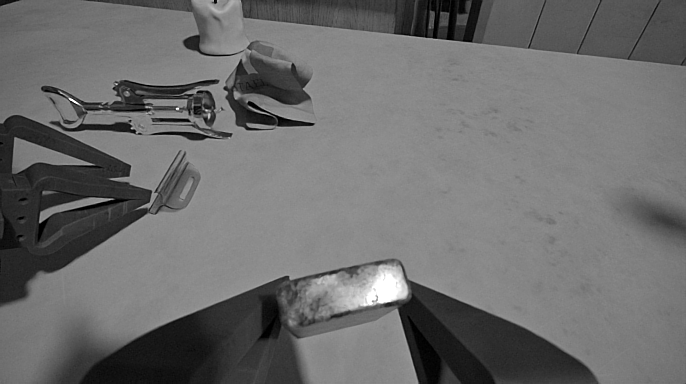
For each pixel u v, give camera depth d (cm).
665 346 22.5
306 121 39.7
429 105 44.8
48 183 20.2
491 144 38.7
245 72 40.2
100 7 70.5
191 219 29.3
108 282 24.7
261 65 38.0
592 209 31.6
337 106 44.0
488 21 69.4
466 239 28.6
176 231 28.3
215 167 34.4
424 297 11.2
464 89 48.4
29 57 52.0
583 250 28.1
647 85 51.0
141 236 27.9
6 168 24.7
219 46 53.2
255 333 10.1
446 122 41.9
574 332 23.0
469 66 54.2
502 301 24.5
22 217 20.3
